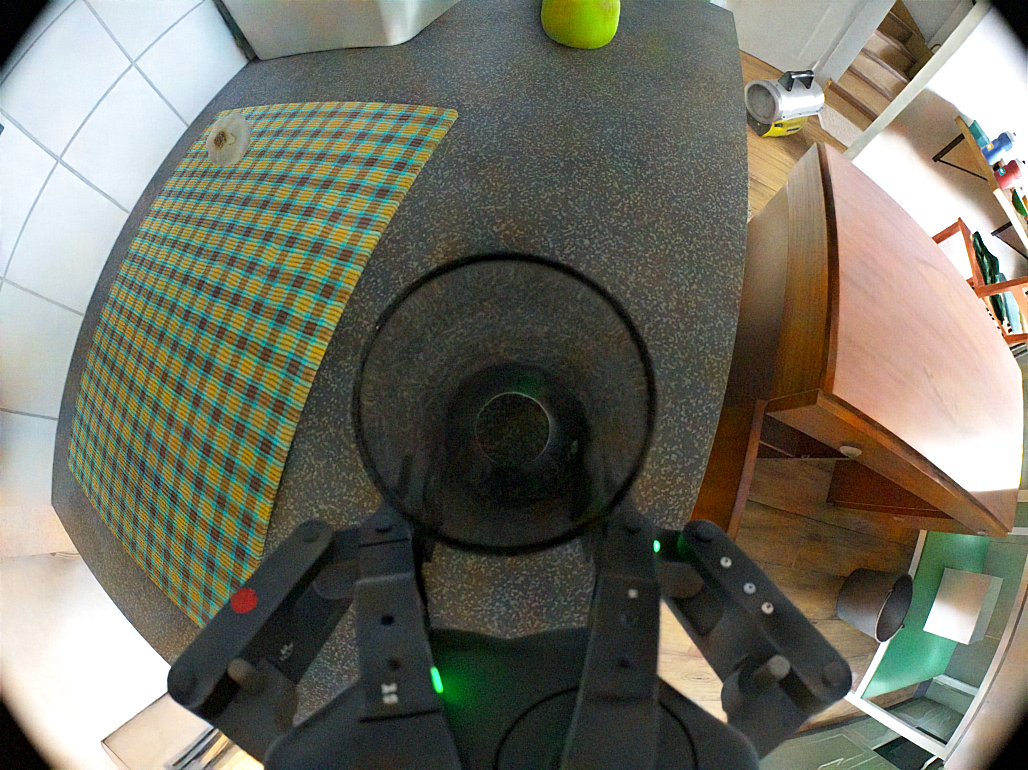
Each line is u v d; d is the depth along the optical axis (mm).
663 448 185
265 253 201
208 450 178
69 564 635
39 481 145
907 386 355
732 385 633
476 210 209
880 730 552
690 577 76
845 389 353
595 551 93
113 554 162
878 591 765
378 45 247
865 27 748
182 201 215
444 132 219
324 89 239
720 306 199
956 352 368
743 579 63
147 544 163
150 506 169
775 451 811
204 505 172
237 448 179
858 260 390
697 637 69
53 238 127
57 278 148
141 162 204
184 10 122
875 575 846
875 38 821
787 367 461
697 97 237
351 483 181
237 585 163
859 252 393
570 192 212
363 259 199
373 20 213
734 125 231
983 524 343
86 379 185
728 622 60
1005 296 533
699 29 269
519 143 220
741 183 218
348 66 245
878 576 826
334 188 210
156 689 541
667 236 207
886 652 687
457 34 252
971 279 694
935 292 389
